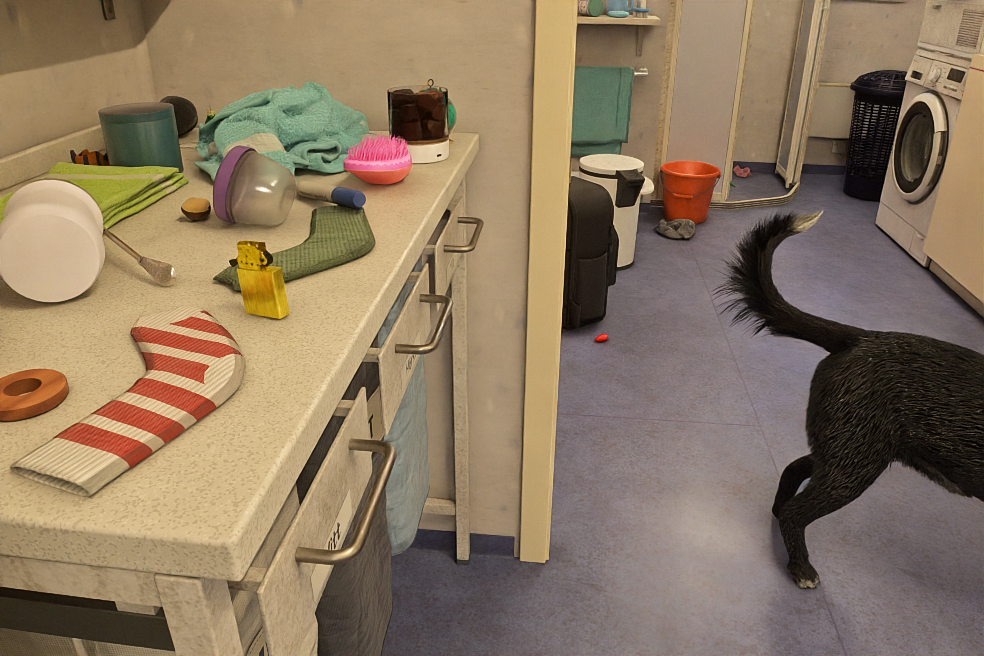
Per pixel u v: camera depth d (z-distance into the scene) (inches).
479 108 46.06
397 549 48.10
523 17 43.40
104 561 14.06
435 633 54.88
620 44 134.65
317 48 45.54
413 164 38.89
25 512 14.03
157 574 14.12
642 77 136.77
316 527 20.73
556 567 61.05
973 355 48.38
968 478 48.50
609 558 61.98
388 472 22.25
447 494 59.96
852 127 156.85
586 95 135.45
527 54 44.30
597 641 54.22
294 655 19.35
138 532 13.66
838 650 53.19
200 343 19.79
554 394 54.21
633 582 59.52
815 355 94.46
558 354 53.02
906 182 126.65
